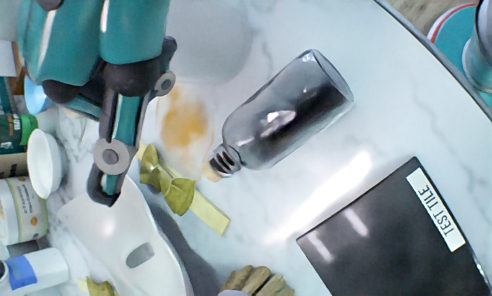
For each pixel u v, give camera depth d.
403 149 0.172
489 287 0.136
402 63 0.168
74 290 0.398
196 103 0.247
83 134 0.338
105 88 0.081
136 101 0.082
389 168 0.177
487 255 0.145
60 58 0.068
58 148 0.350
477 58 0.521
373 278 0.176
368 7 0.175
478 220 0.149
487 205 0.146
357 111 0.185
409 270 0.164
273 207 0.219
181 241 0.267
